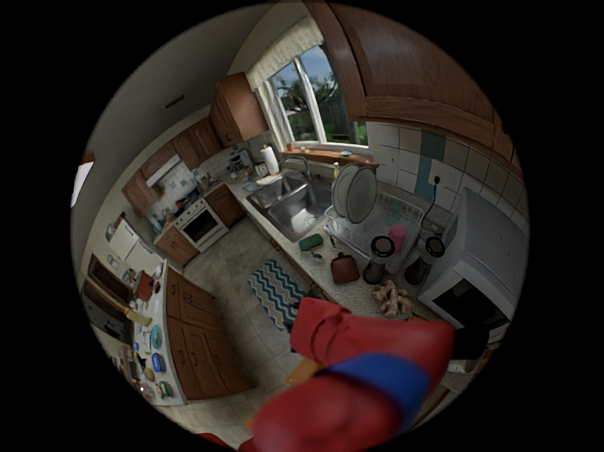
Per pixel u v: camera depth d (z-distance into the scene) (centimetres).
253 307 141.3
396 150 48.7
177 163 160.9
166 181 177.3
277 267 171.8
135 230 122.4
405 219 58.0
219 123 129.4
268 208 98.2
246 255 201.6
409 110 16.3
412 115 16.7
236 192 143.5
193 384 30.5
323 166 100.1
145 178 128.1
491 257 9.7
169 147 136.3
